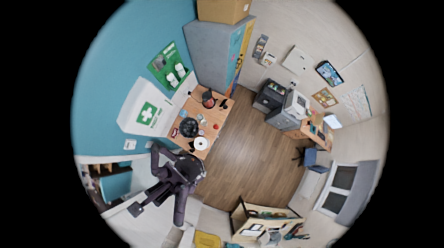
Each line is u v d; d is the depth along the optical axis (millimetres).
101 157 202
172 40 488
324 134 1568
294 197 1842
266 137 2183
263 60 1273
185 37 557
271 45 1051
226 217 1528
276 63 1314
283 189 1956
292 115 1504
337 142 1416
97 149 176
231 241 786
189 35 530
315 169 1347
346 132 1199
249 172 1995
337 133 1504
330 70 713
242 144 2105
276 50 1089
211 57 725
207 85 1278
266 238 712
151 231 324
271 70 1511
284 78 1512
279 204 1854
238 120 2199
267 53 1180
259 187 1937
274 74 1559
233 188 1891
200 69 968
